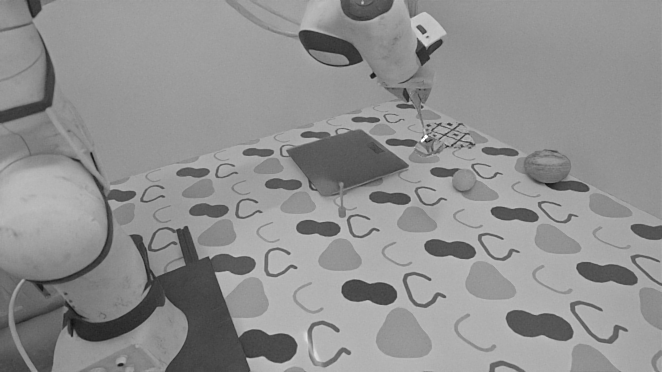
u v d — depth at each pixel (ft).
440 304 2.233
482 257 2.534
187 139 3.818
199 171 3.712
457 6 3.808
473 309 2.189
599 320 2.072
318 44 1.704
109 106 3.278
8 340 4.735
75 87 3.067
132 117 3.428
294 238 2.803
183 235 2.780
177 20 3.203
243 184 3.467
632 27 2.510
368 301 2.283
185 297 2.240
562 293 2.244
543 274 2.377
